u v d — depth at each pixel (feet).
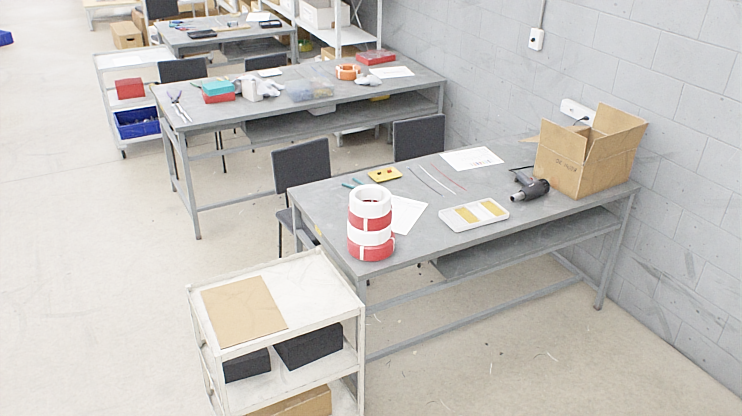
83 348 10.531
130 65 15.592
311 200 9.570
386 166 10.609
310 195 9.704
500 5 12.687
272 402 7.725
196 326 8.310
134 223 13.947
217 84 13.033
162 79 15.648
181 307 11.489
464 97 14.644
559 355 10.574
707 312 9.972
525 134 11.869
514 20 12.416
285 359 8.169
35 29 27.601
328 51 17.156
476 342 10.815
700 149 9.372
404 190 9.892
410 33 16.145
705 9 8.763
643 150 10.332
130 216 14.200
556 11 11.334
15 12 30.154
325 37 16.625
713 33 8.743
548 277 12.468
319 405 8.572
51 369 10.106
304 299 7.887
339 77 14.378
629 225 11.007
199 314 7.606
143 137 16.670
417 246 8.534
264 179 15.844
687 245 10.004
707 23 8.787
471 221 9.005
